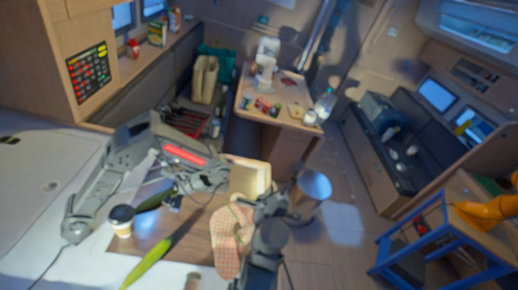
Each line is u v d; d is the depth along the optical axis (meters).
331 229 1.938
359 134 2.873
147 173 0.799
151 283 0.559
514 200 1.084
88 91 0.907
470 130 2.391
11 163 0.677
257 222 0.492
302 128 1.686
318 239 1.823
